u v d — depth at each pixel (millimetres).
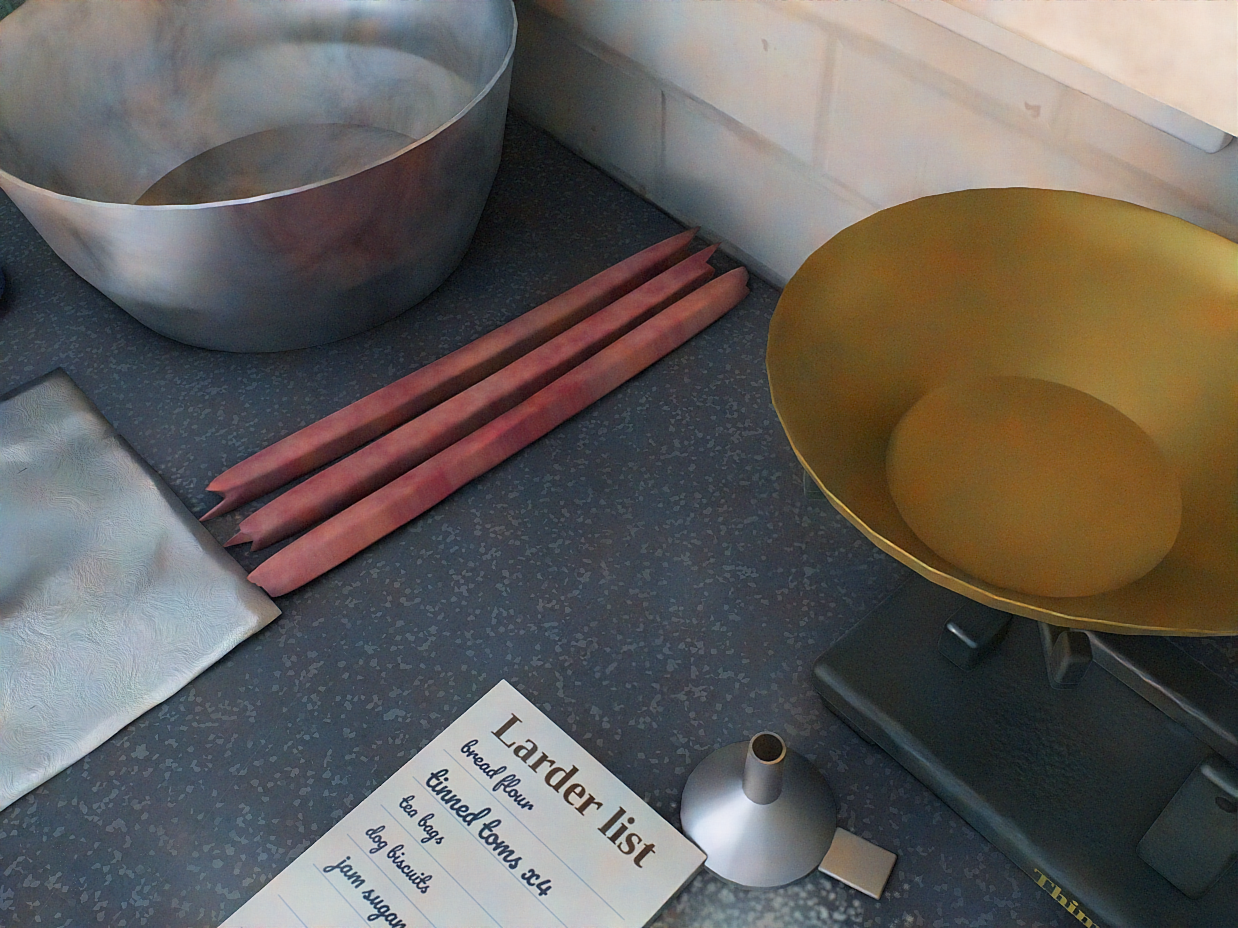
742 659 465
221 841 420
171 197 668
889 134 500
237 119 703
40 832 423
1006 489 365
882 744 423
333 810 427
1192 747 407
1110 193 429
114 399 570
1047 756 406
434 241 564
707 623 477
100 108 648
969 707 420
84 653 472
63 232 514
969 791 399
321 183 487
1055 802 395
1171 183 407
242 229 494
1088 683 425
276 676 465
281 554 490
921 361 387
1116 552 348
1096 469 370
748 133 572
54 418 558
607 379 558
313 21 687
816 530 507
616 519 513
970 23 428
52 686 463
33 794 433
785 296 352
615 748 441
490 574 495
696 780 424
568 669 464
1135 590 330
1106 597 329
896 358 383
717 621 477
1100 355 385
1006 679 427
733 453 537
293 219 497
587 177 681
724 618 478
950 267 389
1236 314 363
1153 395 376
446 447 541
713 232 637
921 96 475
